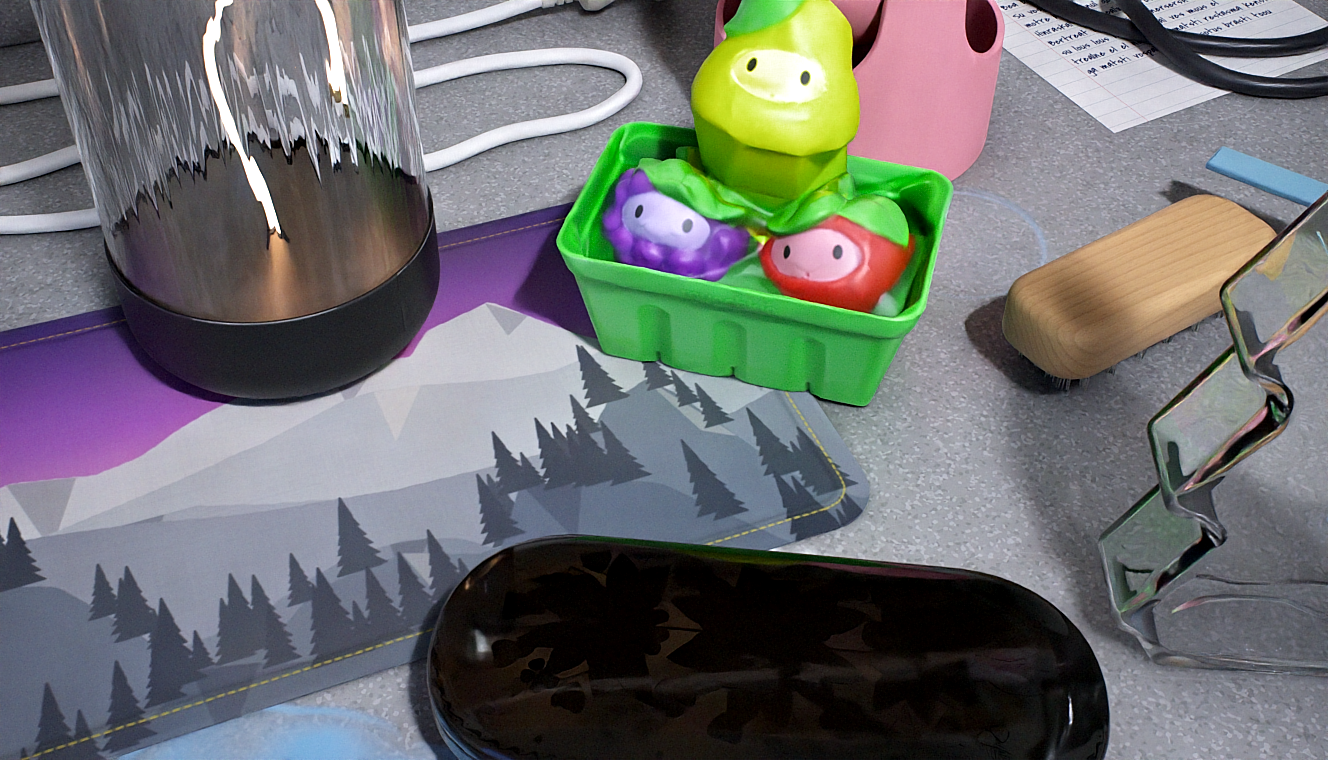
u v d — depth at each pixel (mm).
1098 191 585
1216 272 499
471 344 520
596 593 406
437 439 488
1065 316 483
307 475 477
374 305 476
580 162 597
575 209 491
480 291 539
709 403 500
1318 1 681
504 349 518
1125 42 658
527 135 604
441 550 456
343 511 466
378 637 433
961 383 510
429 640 433
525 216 570
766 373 498
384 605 441
